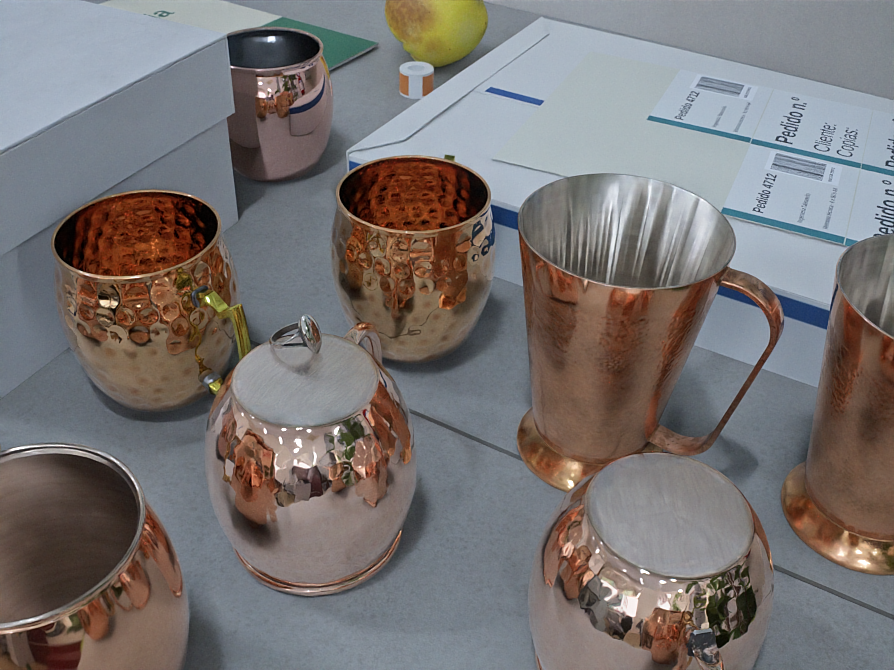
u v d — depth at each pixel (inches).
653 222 18.06
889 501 16.16
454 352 21.79
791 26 49.14
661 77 28.94
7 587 14.84
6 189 18.29
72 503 14.66
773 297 15.67
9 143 18.07
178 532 17.42
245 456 14.68
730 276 15.73
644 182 17.79
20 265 19.42
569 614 13.22
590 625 12.97
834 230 22.20
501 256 23.76
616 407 17.02
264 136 26.03
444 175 21.28
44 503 14.52
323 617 16.10
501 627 16.06
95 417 19.72
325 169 28.34
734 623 12.71
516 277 23.88
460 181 21.13
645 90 28.13
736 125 26.45
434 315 19.72
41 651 11.42
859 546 17.13
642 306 15.18
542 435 18.66
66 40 22.20
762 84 28.89
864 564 17.10
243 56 27.96
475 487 18.55
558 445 18.32
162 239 20.59
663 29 52.80
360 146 24.66
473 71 28.73
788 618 16.34
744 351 21.68
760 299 15.44
